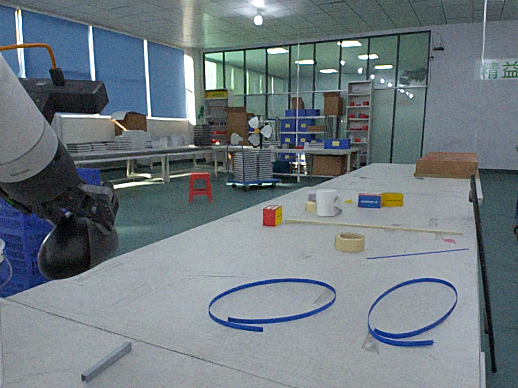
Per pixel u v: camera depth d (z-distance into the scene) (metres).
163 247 1.608
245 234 1.796
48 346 0.886
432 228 1.906
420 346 0.887
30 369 0.798
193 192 6.415
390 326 0.975
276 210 1.933
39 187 0.409
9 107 0.337
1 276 2.510
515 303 2.769
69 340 0.912
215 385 0.754
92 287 1.214
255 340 0.910
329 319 1.008
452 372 0.790
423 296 1.147
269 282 1.233
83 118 10.088
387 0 8.314
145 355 0.853
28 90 0.430
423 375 0.783
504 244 4.161
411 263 1.421
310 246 1.615
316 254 1.514
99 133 10.556
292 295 1.148
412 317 1.021
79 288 1.206
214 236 1.764
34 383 0.753
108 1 8.338
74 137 9.902
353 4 8.607
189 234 1.799
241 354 0.855
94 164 10.491
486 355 2.141
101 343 0.901
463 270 1.352
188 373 0.791
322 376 0.781
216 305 1.085
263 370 0.800
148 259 1.464
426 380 0.767
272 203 2.528
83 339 0.917
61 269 0.509
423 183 3.397
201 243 1.659
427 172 3.753
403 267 1.381
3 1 8.073
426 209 2.339
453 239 1.722
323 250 1.564
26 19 8.497
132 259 1.466
